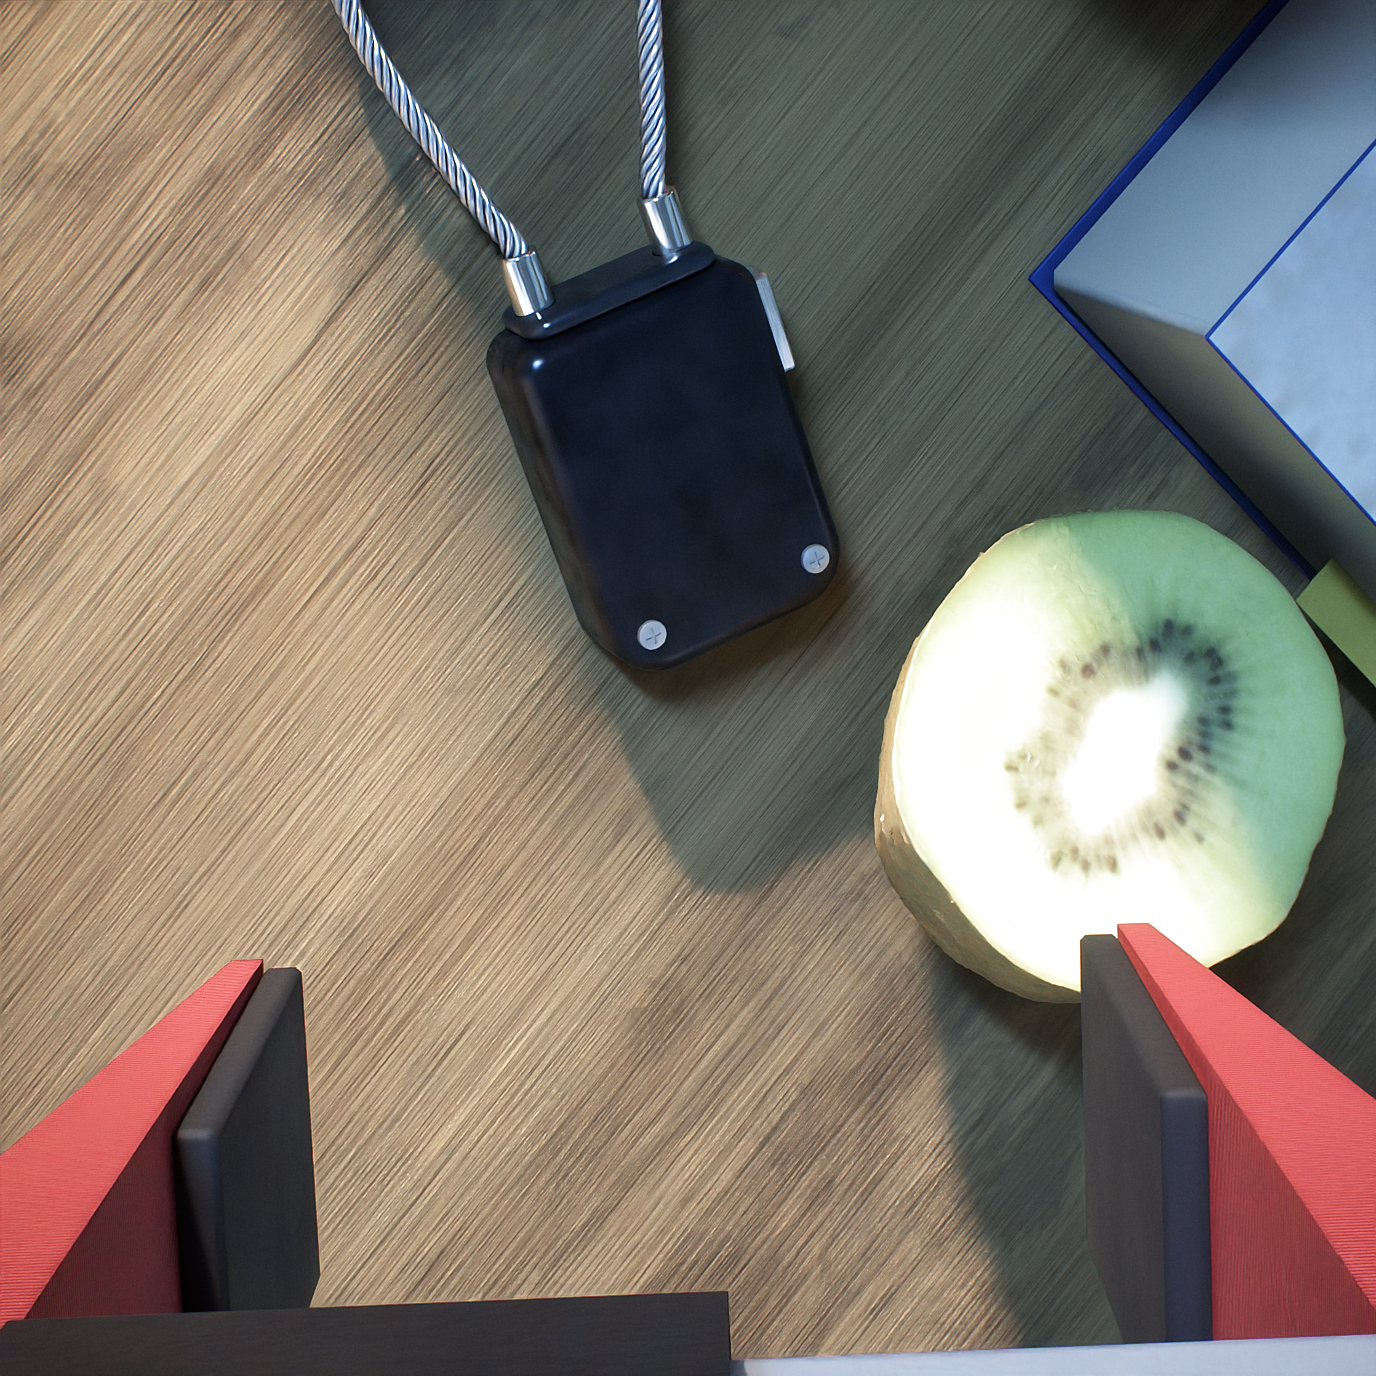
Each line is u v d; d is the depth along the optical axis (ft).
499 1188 1.356
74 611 1.228
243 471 1.237
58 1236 0.412
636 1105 1.369
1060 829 1.260
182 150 1.198
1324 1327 0.392
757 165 1.280
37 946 1.257
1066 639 1.281
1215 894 1.273
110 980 1.271
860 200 1.299
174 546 1.235
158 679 1.247
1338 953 1.479
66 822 1.248
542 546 1.289
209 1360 0.179
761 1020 1.380
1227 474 1.382
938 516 1.348
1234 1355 0.185
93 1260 0.421
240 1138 0.504
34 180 1.181
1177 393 1.328
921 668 1.261
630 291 1.226
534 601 1.294
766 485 1.260
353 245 1.230
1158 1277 0.493
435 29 1.220
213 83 1.196
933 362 1.329
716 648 1.328
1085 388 1.357
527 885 1.325
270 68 1.202
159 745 1.254
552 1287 1.377
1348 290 1.229
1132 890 1.263
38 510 1.213
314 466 1.247
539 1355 0.177
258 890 1.283
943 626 1.269
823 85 1.281
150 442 1.222
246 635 1.255
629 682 1.318
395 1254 1.347
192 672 1.251
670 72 1.257
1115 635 1.287
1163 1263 0.486
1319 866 1.462
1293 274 1.218
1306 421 1.237
